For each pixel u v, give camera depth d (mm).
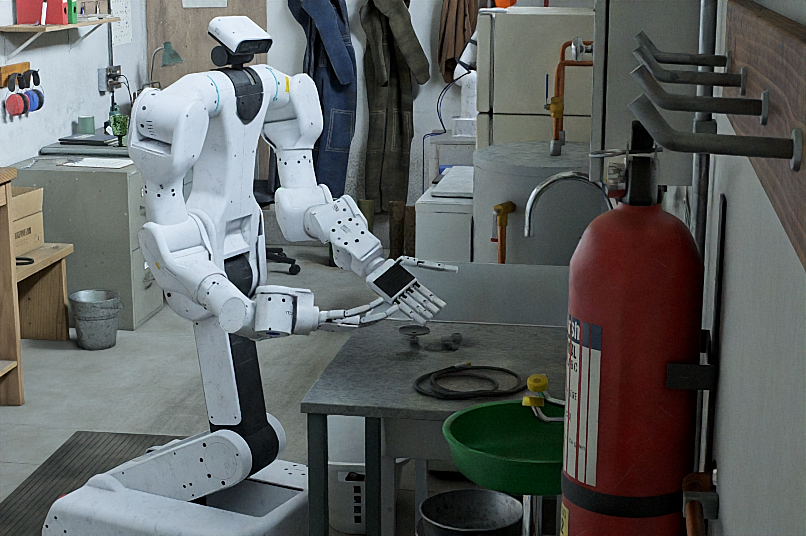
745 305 1056
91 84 7155
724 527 1166
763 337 908
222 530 3162
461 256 4293
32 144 6479
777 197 676
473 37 6047
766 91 745
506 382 2650
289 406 5186
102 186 6060
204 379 3282
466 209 4256
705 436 1488
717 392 1329
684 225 1338
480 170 3810
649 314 1305
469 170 4742
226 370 3247
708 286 1552
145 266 6298
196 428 4944
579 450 1368
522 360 2792
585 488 1368
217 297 2903
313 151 7804
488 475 2145
